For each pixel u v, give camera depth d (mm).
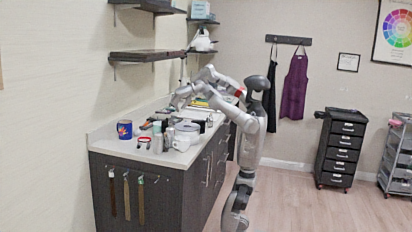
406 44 2602
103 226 1581
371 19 2661
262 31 3029
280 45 3011
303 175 3181
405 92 2730
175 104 1363
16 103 979
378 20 2623
